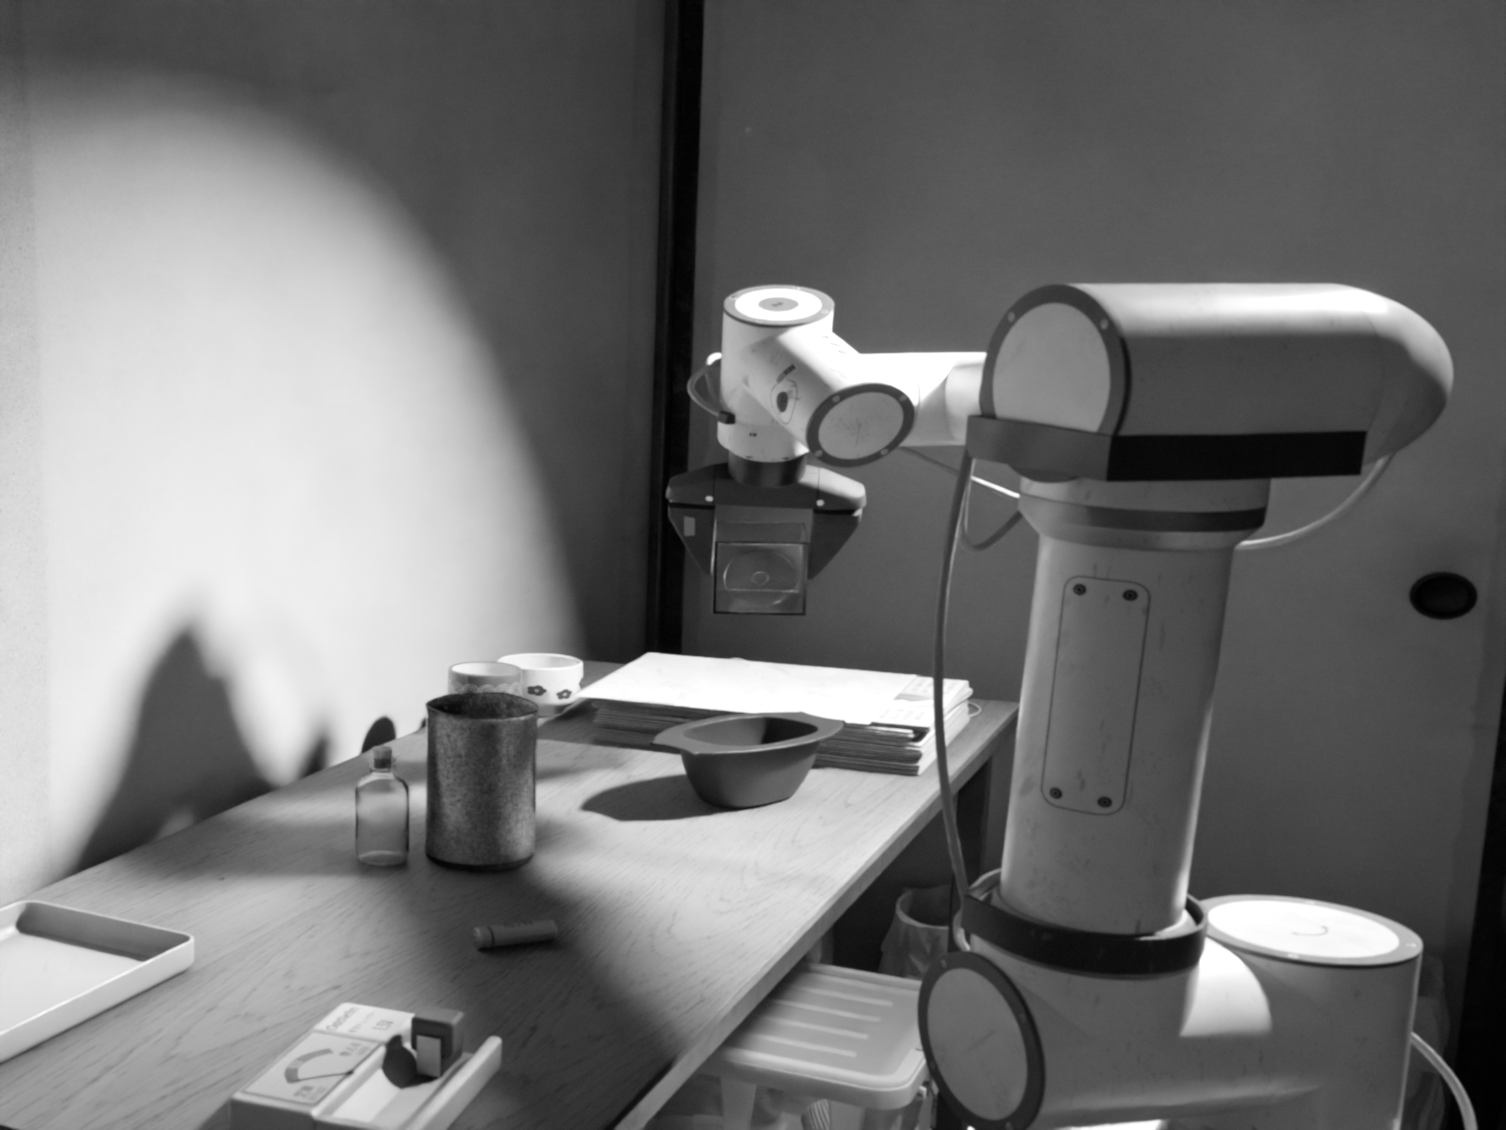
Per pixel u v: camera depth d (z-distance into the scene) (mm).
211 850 1369
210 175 1459
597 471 2232
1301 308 878
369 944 1163
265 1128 871
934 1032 1031
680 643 2429
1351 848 2066
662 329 2351
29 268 1279
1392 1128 998
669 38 2281
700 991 1080
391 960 1134
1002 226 2139
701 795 1485
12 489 1286
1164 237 2055
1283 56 1966
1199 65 2008
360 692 1761
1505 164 1883
